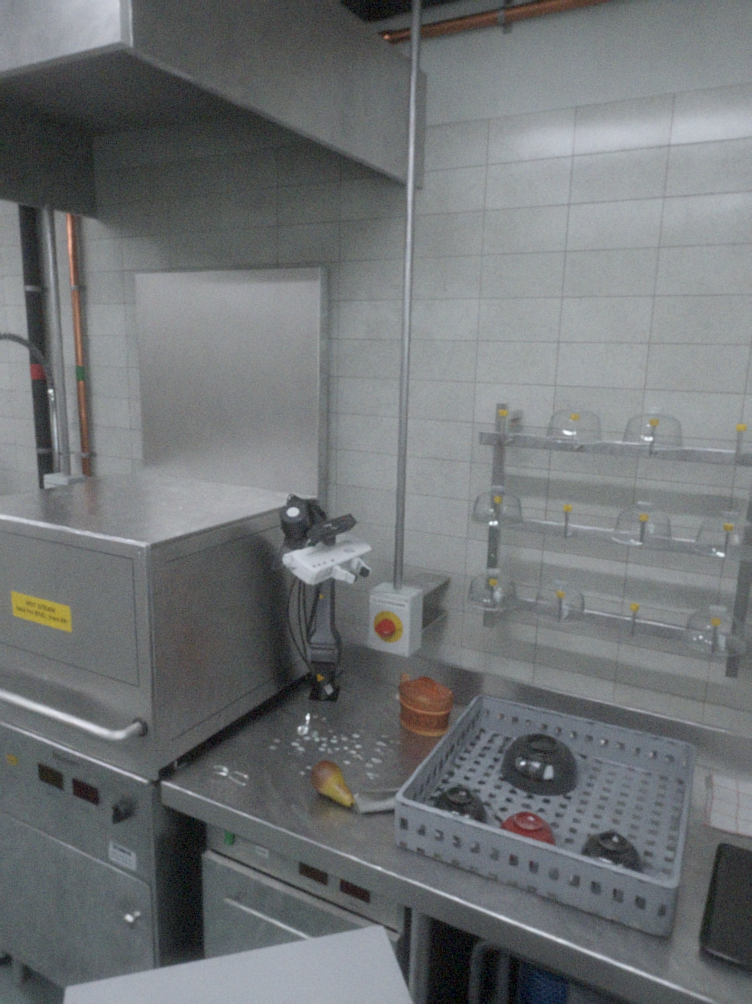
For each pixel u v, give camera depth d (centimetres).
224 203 207.3
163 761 157.5
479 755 170.5
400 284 185.7
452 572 192.8
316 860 138.4
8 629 172.1
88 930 176.4
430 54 171.8
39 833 179.3
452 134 172.6
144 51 100.1
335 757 168.1
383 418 194.8
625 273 159.7
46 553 160.2
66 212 221.3
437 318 182.5
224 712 174.3
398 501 169.1
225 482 214.9
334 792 149.9
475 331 178.3
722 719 166.2
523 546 182.0
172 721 158.5
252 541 175.7
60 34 101.2
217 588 166.3
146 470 229.7
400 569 172.5
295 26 127.8
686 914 123.1
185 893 170.4
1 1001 200.0
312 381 194.2
